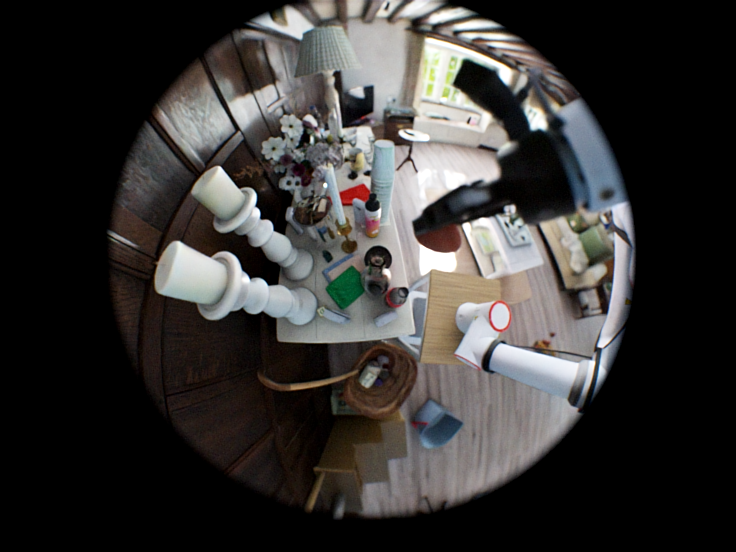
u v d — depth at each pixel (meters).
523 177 0.065
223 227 0.205
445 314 0.611
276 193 0.644
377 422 0.769
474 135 2.307
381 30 0.765
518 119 0.059
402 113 1.864
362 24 0.676
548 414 0.591
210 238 0.283
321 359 0.997
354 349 1.171
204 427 0.103
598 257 0.809
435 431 0.760
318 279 0.536
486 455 0.564
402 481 0.542
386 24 0.679
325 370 1.006
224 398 0.199
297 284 0.527
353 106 1.558
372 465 0.449
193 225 0.226
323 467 0.335
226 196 0.185
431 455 0.681
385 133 2.181
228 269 0.177
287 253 0.404
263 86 0.367
